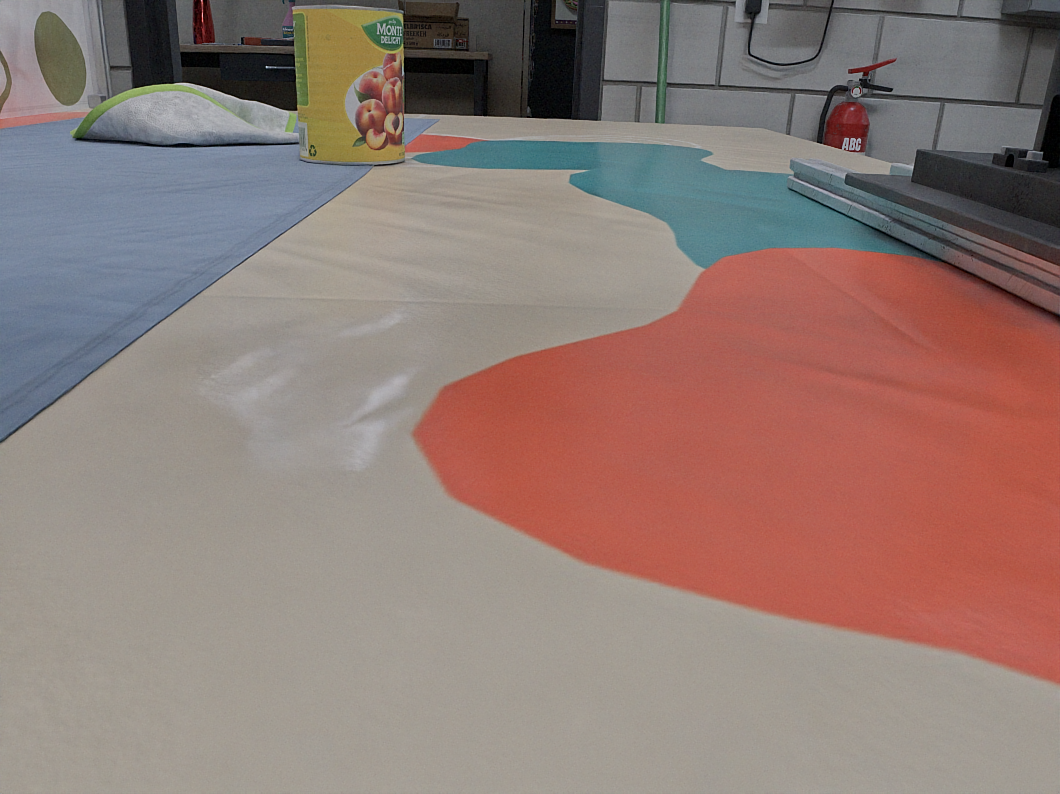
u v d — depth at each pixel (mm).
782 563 127
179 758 87
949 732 94
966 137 2134
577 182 531
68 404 173
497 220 392
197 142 649
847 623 113
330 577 119
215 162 562
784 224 414
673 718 96
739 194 510
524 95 4168
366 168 554
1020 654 108
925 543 134
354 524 133
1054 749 92
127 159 567
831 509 143
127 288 256
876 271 322
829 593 120
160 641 104
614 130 987
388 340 220
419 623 110
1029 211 296
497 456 158
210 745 89
